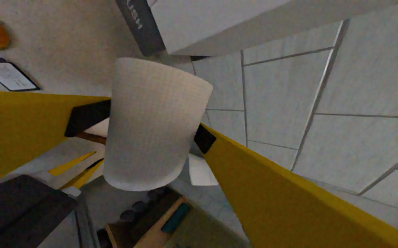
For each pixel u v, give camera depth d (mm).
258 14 65
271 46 144
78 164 239
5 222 87
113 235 961
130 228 1247
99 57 232
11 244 80
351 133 154
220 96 235
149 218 1317
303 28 109
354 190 203
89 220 475
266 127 221
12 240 81
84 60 217
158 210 1385
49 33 183
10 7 156
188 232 1136
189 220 1232
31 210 101
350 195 207
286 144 220
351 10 84
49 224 104
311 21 92
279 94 173
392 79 110
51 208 109
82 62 216
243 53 165
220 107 253
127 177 51
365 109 133
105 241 1008
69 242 876
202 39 91
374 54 107
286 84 160
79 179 156
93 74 230
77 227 443
